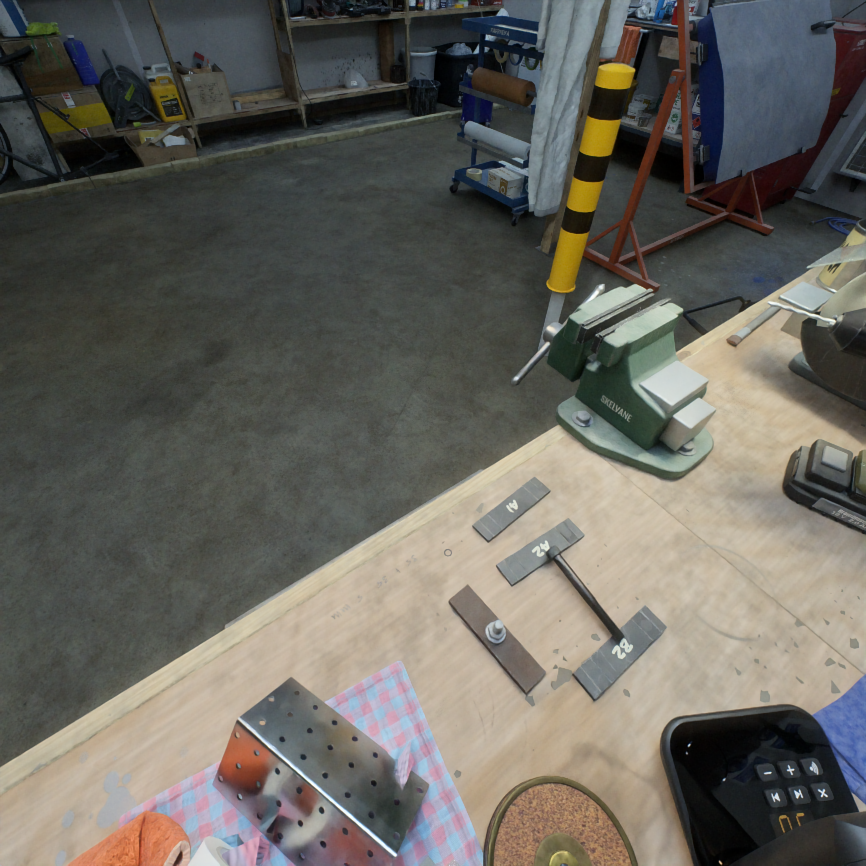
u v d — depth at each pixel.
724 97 1.872
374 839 0.279
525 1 4.383
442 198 3.246
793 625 0.410
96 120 3.293
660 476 0.518
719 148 1.984
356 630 0.403
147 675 1.173
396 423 1.776
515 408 1.839
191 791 0.326
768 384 0.628
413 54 4.375
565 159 2.256
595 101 1.327
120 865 0.279
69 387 1.892
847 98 2.725
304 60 4.147
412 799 0.313
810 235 2.916
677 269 2.605
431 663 0.386
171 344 2.092
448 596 0.424
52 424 1.752
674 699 0.370
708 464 0.533
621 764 0.341
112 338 2.117
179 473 1.604
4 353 2.035
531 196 2.417
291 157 3.779
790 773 0.307
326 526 1.469
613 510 0.489
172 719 0.357
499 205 3.175
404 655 0.390
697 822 0.295
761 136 2.083
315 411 1.815
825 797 0.301
